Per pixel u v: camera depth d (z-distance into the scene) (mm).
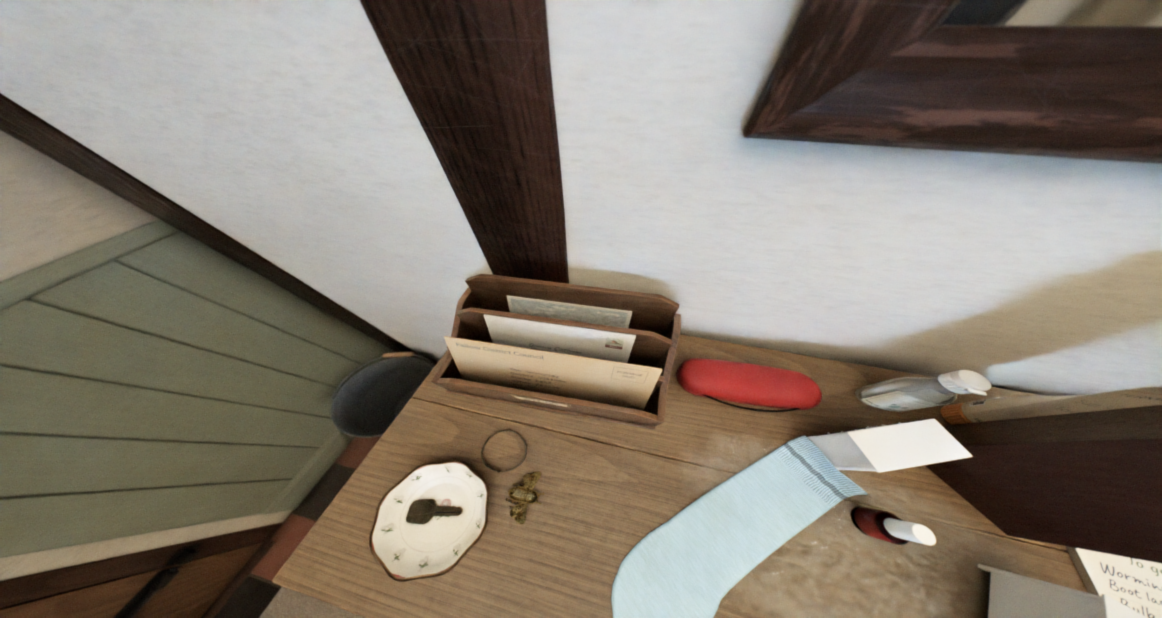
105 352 478
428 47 177
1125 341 269
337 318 835
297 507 881
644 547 262
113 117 300
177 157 336
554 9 153
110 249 455
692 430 335
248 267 610
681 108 180
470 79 188
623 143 208
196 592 691
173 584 645
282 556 804
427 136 234
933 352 351
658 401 309
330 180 313
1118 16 114
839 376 381
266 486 780
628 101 183
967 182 182
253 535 782
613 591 243
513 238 325
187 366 575
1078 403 247
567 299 332
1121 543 208
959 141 152
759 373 346
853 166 188
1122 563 250
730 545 262
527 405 348
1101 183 167
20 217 388
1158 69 120
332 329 841
